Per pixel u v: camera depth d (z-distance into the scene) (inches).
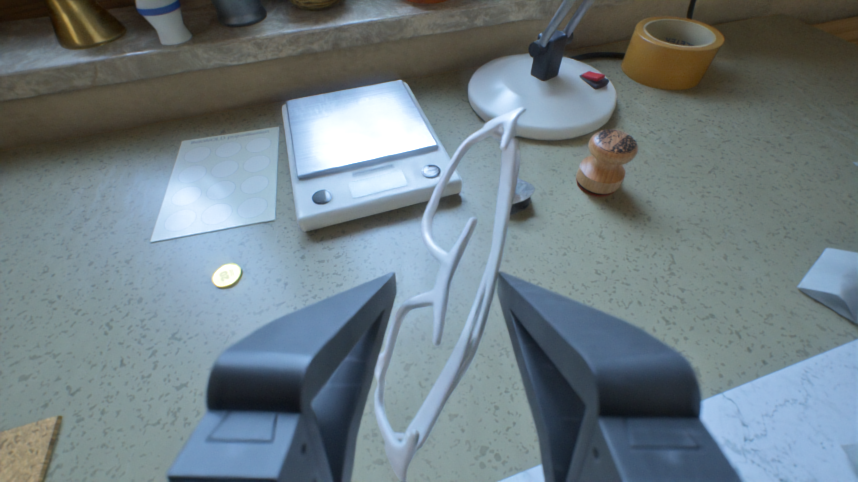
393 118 14.80
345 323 3.57
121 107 16.52
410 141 13.83
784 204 12.83
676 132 15.55
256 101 18.14
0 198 13.75
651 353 2.82
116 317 10.53
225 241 12.24
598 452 2.65
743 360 9.43
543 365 4.36
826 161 14.22
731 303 10.46
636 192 13.34
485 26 18.81
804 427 8.36
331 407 4.04
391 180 12.74
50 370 9.60
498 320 10.26
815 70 18.60
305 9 17.21
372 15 16.62
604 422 2.62
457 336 9.98
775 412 8.57
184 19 16.72
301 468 2.75
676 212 12.69
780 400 8.73
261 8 16.41
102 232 12.59
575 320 3.54
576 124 14.92
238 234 12.42
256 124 16.49
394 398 9.00
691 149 14.83
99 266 11.68
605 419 2.64
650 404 2.63
